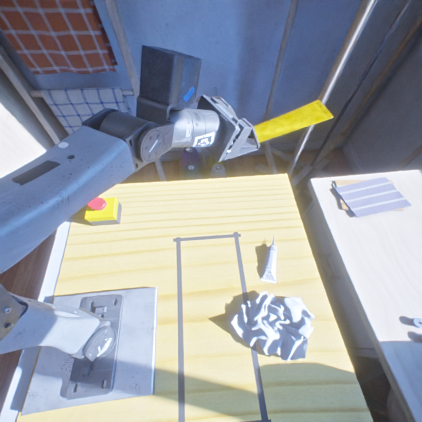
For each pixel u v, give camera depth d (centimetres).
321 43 120.4
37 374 54.9
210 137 41.8
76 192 25.9
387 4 111.4
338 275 76.9
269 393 54.0
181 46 115.6
